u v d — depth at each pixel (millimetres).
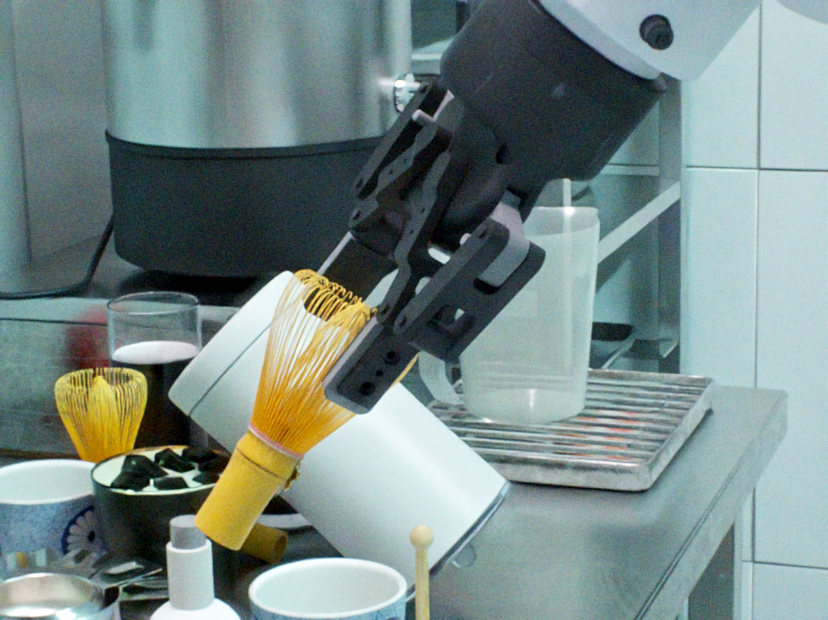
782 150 2190
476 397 1526
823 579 2287
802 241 2206
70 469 1307
